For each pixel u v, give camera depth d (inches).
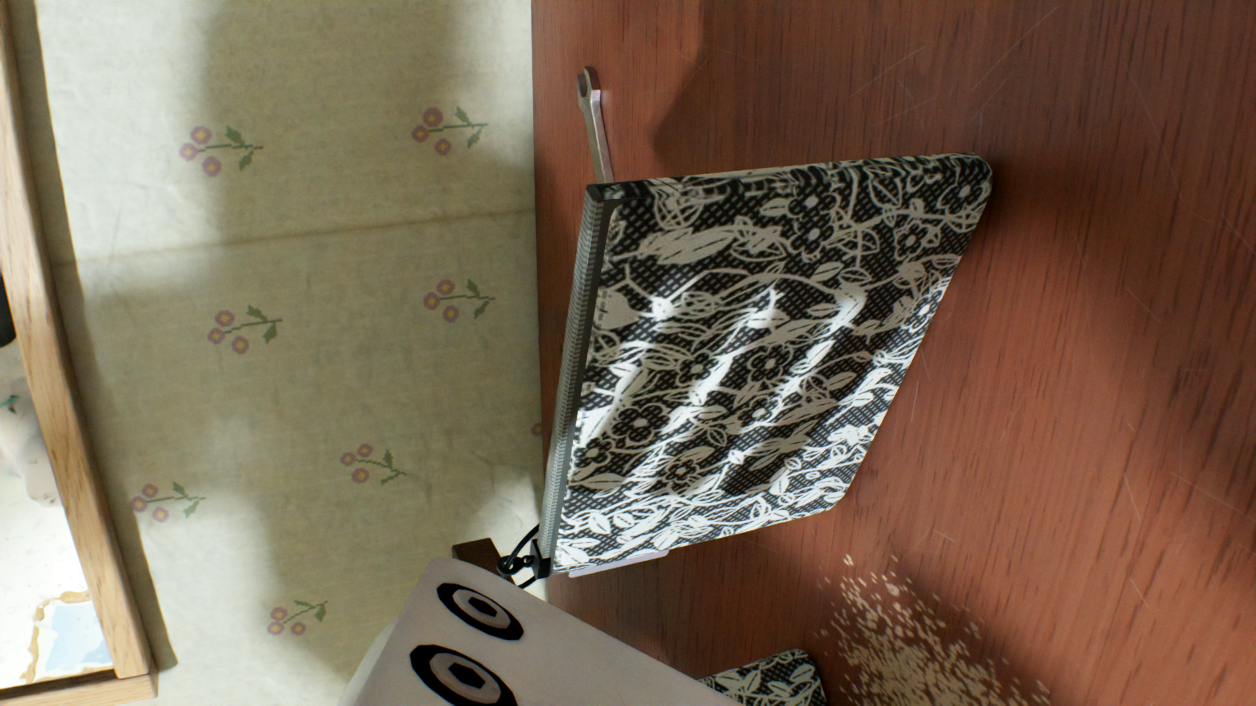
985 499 8.90
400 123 20.11
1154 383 6.85
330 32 18.78
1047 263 7.74
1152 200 6.62
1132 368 7.04
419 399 22.74
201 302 19.69
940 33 8.50
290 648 23.78
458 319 22.39
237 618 22.81
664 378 8.16
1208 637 6.58
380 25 19.15
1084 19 6.92
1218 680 6.51
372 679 2.12
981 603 9.13
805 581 12.47
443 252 21.62
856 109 9.93
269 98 18.76
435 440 23.33
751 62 11.82
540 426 24.44
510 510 25.02
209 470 21.13
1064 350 7.69
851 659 11.57
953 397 9.15
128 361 19.45
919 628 10.14
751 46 11.76
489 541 18.95
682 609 16.84
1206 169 6.14
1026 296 8.03
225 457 21.19
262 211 19.56
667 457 9.02
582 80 17.40
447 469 23.77
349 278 20.91
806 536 12.28
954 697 9.68
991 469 8.76
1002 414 8.52
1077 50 7.04
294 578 23.09
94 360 19.12
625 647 3.48
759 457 9.64
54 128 17.14
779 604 13.27
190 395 20.32
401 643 2.41
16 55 16.33
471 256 21.94
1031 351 8.06
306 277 20.49
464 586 3.12
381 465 22.96
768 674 12.12
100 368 19.24
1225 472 6.32
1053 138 7.45
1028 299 8.01
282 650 23.70
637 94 15.37
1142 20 6.41
